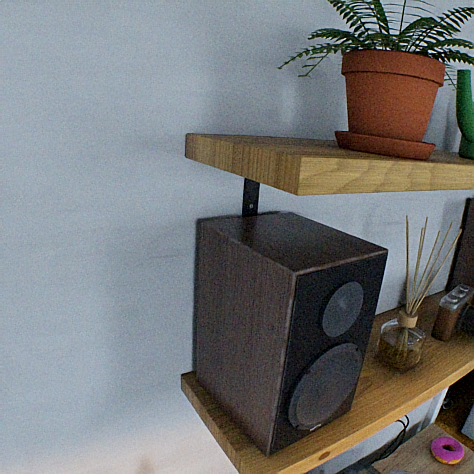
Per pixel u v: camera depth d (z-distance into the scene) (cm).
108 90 39.3
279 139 46.4
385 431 103.0
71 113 38.0
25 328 42.0
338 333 40.6
